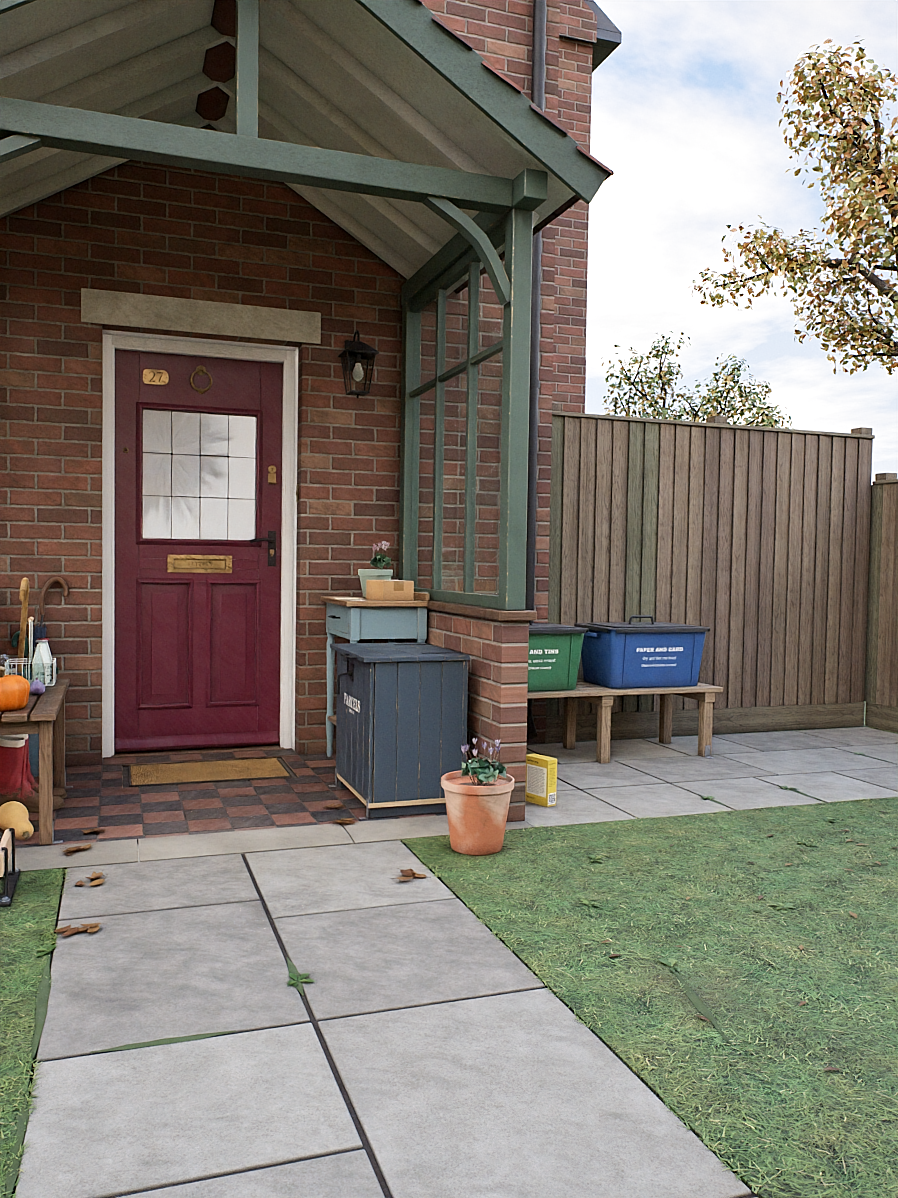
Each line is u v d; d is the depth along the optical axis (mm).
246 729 4834
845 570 5752
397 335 4743
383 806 3530
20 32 2997
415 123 3529
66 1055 1838
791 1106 1700
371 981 2180
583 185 3291
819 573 5690
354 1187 1460
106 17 3163
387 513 4767
